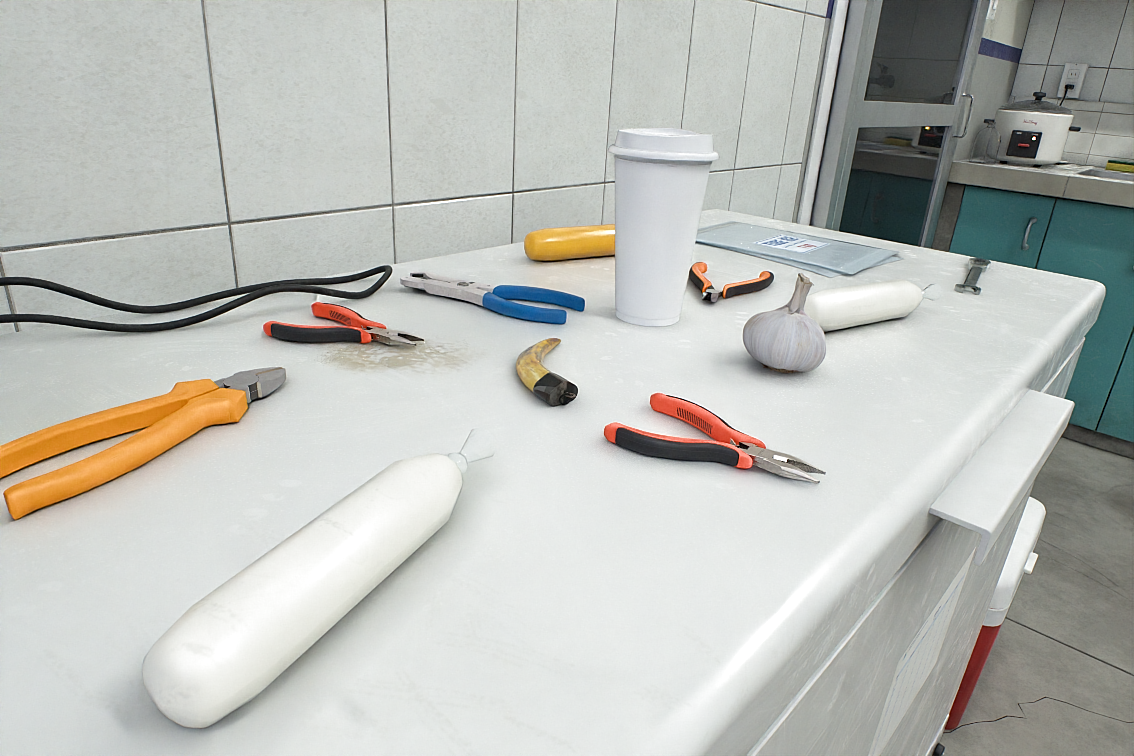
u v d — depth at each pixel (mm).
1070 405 567
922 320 682
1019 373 570
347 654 260
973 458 474
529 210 1039
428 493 308
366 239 856
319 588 250
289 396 457
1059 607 1622
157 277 695
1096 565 1777
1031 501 1392
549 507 356
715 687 257
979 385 536
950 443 447
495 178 974
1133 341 2229
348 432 417
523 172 1009
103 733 223
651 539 336
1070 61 2598
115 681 242
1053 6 2588
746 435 415
